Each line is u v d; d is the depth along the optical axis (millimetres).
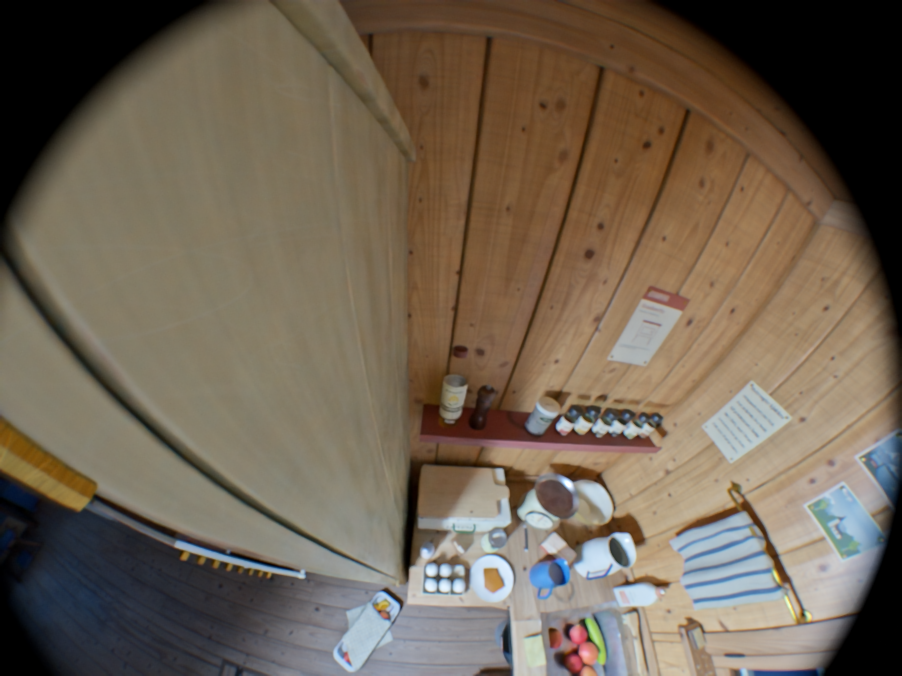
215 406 58
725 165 174
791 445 270
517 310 453
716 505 443
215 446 59
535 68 158
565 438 614
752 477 356
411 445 858
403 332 438
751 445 369
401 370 461
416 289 433
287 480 100
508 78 174
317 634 1049
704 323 407
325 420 141
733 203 212
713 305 367
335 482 162
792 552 220
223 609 1024
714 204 228
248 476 74
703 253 297
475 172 279
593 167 246
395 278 306
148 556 1097
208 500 58
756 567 262
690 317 402
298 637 1016
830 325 178
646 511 698
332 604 1192
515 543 827
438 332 505
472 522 755
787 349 281
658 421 568
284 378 94
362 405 219
